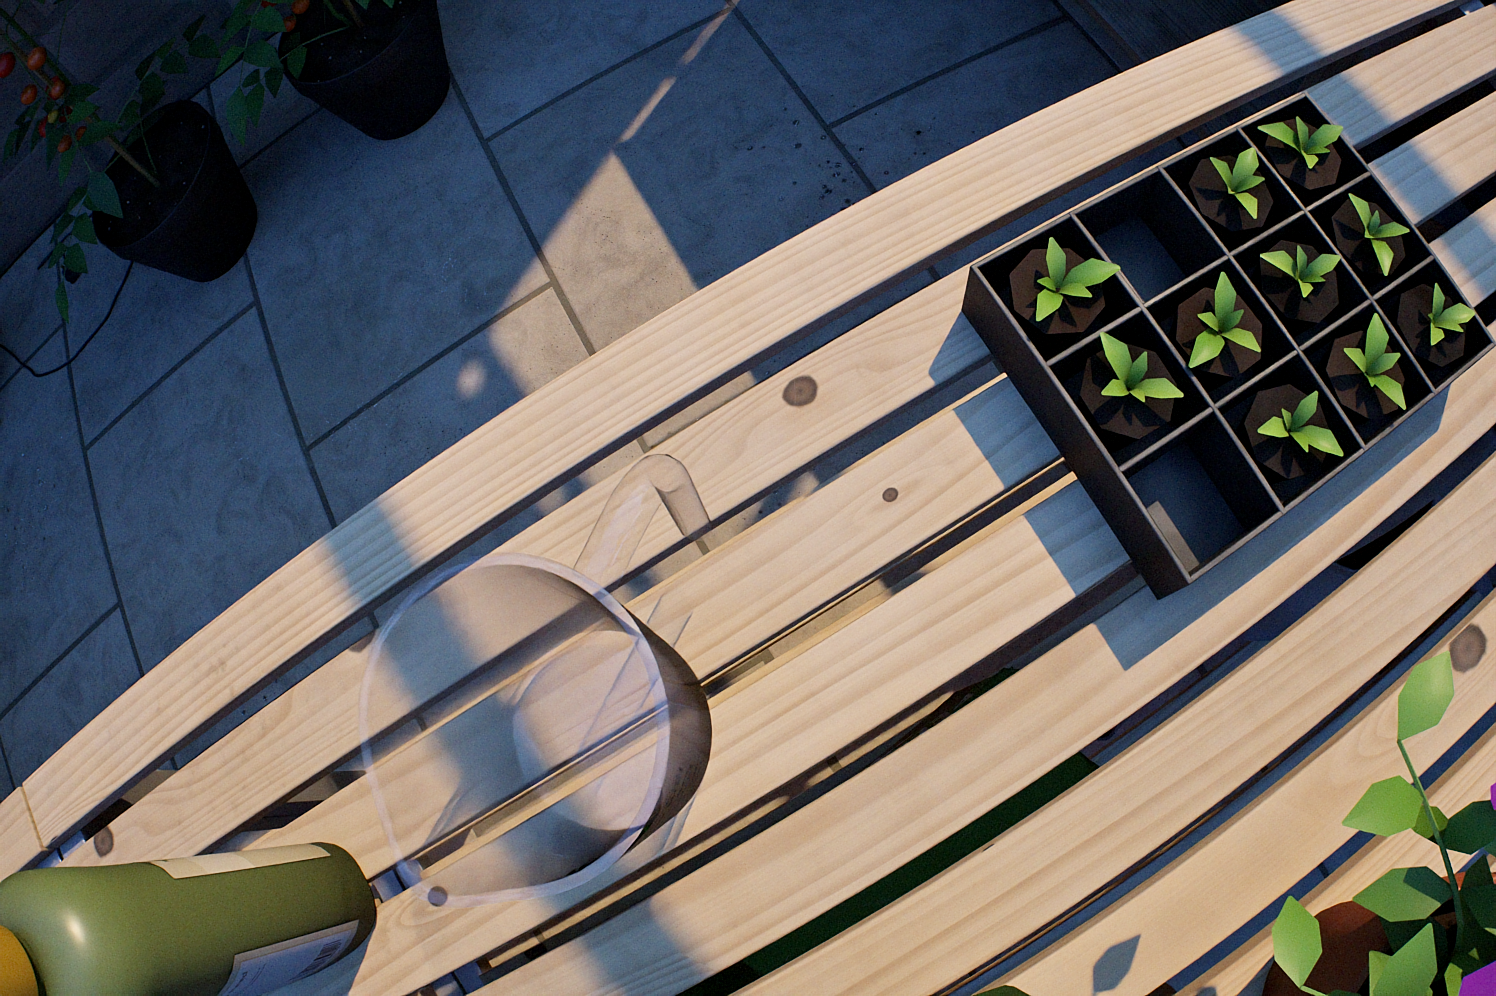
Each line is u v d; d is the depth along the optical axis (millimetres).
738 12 1453
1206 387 446
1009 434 458
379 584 437
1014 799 549
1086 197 1379
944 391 1309
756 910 408
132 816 403
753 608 439
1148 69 509
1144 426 414
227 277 1342
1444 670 267
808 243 479
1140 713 1217
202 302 1333
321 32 1213
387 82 1224
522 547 443
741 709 429
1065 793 429
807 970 403
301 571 438
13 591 1211
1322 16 526
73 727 1166
